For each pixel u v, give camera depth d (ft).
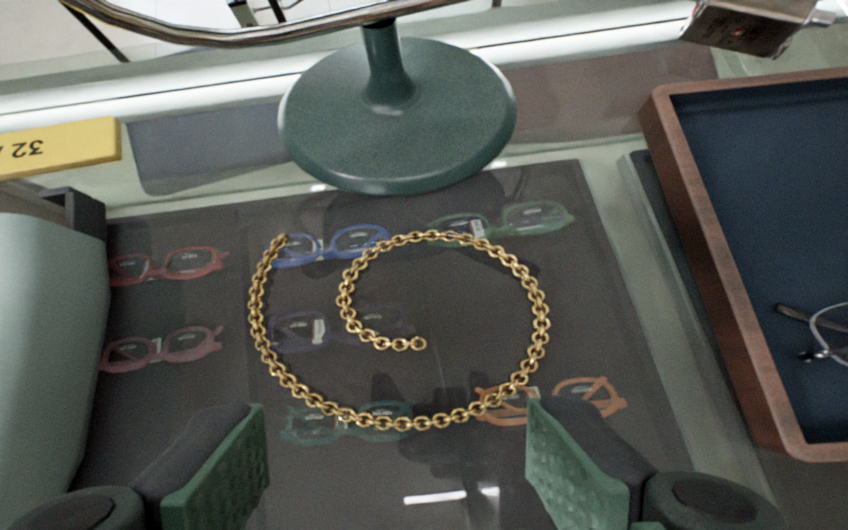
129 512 0.190
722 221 0.688
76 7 0.475
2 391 0.524
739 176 0.711
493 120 0.759
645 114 0.747
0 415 0.518
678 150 0.681
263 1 4.992
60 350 0.603
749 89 0.721
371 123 0.750
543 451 0.285
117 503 0.197
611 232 1.469
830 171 0.702
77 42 5.001
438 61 0.797
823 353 0.571
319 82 0.807
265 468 0.308
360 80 0.781
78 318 0.639
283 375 0.658
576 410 0.283
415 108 0.747
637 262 1.429
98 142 0.828
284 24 0.569
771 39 0.766
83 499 0.198
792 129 0.731
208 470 0.227
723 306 0.616
